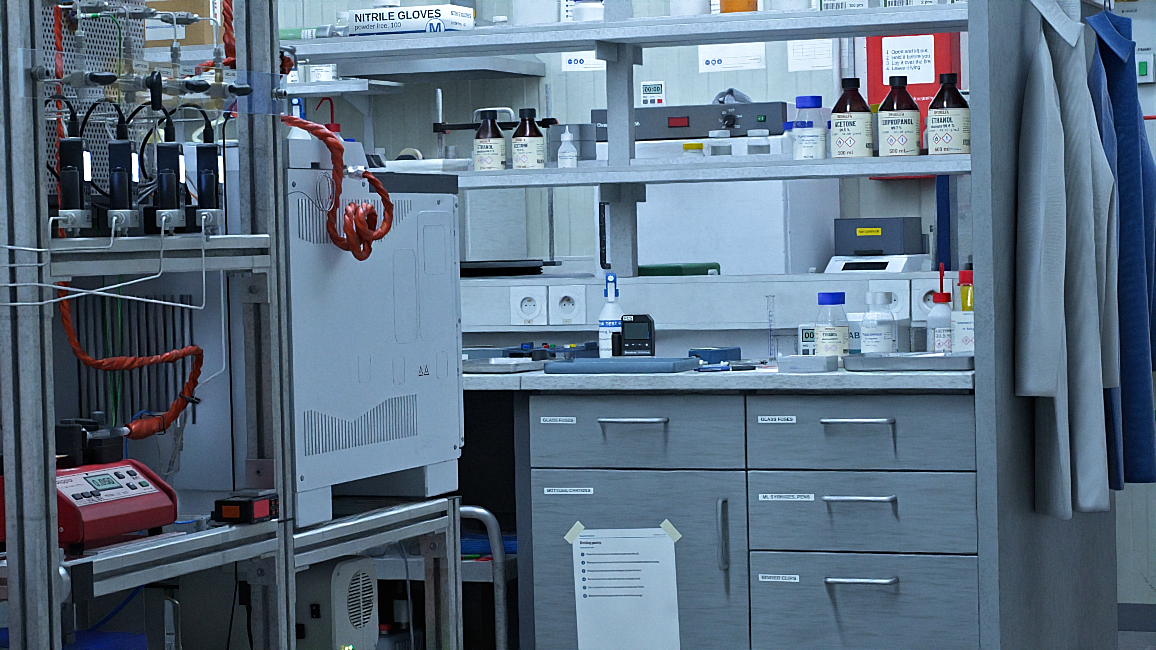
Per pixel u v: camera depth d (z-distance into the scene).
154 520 3.359
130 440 3.750
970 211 7.774
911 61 7.691
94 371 3.768
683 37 5.609
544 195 8.254
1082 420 5.100
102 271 3.185
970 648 4.944
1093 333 5.089
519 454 5.297
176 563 3.340
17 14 3.031
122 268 3.227
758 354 5.647
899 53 7.703
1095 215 5.125
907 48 7.694
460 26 5.783
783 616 5.073
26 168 3.037
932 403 4.951
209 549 3.444
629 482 5.175
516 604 5.917
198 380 3.707
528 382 5.210
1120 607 7.651
